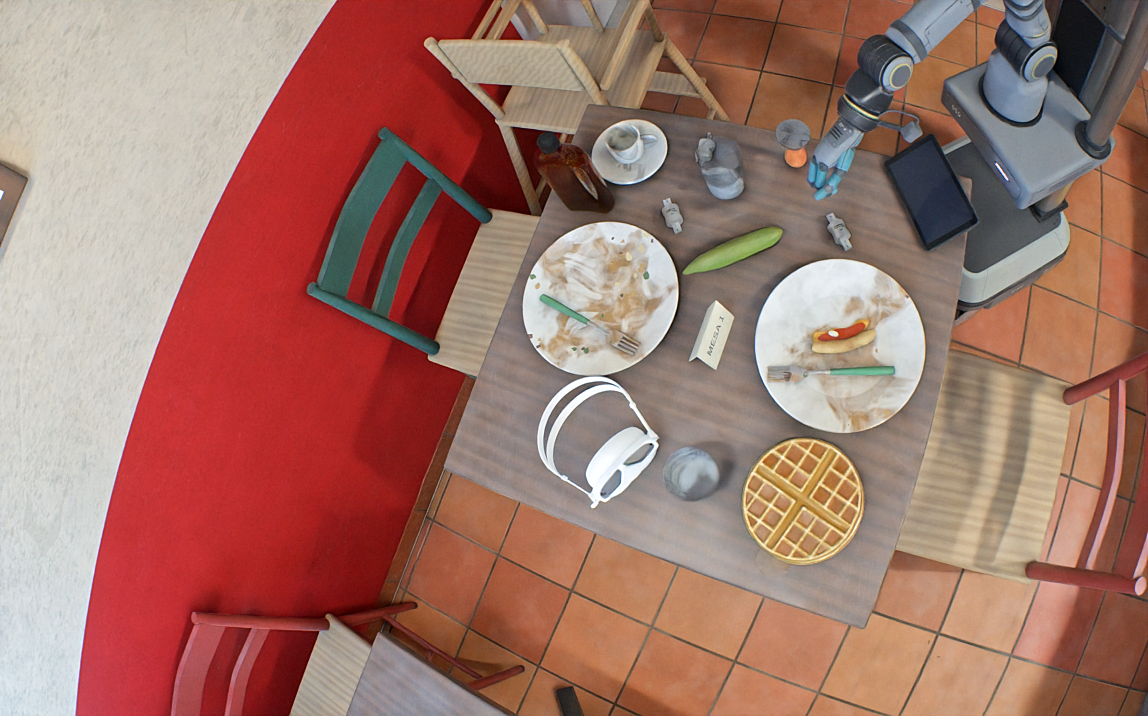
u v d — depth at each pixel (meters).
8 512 0.755
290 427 1.352
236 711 1.260
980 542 0.957
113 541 0.978
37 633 0.819
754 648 1.480
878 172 0.934
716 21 2.017
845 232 0.907
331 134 1.202
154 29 0.773
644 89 1.375
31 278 0.730
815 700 1.376
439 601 1.851
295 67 1.060
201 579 1.203
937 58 1.659
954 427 1.035
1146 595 1.025
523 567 1.784
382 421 1.637
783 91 1.849
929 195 0.859
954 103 0.966
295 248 1.222
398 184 1.425
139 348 0.958
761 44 1.924
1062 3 0.712
